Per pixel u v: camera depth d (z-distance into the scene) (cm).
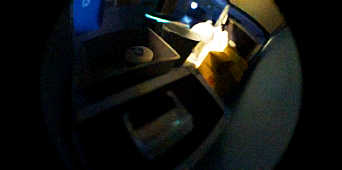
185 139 13.7
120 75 19.4
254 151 6.6
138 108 12.4
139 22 116.4
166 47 33.7
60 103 8.1
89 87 14.3
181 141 13.3
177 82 20.8
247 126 15.4
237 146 12.4
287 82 5.9
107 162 6.8
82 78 17.6
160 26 78.0
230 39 84.4
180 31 48.2
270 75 18.7
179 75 22.1
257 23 39.1
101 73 31.8
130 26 98.7
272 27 18.5
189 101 18.8
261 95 19.0
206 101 20.4
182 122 13.8
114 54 38.5
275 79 13.5
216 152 16.9
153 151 10.8
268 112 10.4
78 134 6.7
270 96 12.9
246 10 38.4
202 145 13.5
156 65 25.8
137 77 26.3
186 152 12.2
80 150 5.1
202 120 17.0
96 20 61.8
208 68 49.5
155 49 39.9
